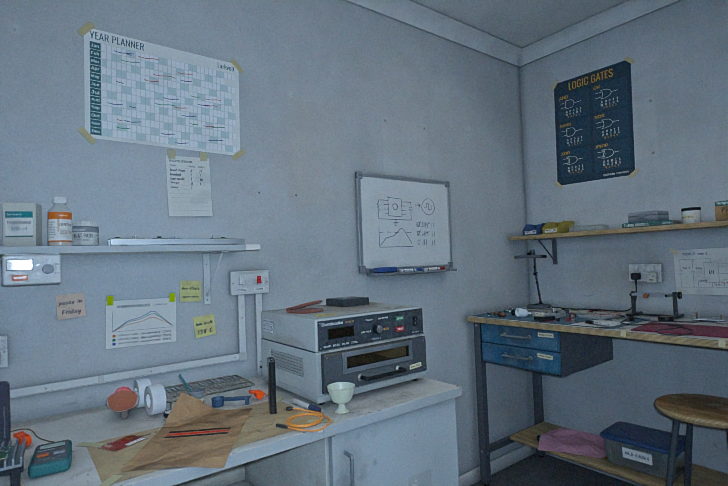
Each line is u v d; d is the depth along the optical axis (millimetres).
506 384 2618
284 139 1829
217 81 1673
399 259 2154
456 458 1454
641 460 2012
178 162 1576
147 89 1526
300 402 1311
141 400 1329
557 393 2664
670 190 2190
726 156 2016
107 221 1437
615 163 2391
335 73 1996
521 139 2825
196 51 1632
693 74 2111
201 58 1641
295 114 1865
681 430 2165
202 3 1654
